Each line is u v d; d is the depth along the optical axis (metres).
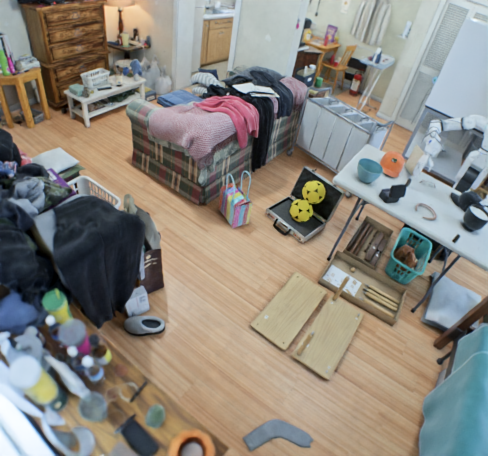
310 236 2.754
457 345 1.917
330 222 2.975
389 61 4.587
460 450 1.227
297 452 1.603
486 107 2.895
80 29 3.416
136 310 2.005
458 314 2.219
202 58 5.243
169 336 1.990
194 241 2.577
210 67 5.502
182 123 2.427
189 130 2.382
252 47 3.551
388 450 1.649
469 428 1.289
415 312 2.380
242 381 1.856
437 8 3.695
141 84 3.882
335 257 2.669
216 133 2.440
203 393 1.772
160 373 1.814
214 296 2.250
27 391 0.924
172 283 2.272
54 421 0.928
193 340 1.997
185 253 2.479
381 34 4.847
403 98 4.629
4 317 1.222
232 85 2.957
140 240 1.663
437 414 1.597
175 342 1.968
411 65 4.306
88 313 1.589
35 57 3.457
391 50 4.980
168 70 4.386
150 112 2.617
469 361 1.623
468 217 1.937
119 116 3.832
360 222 3.043
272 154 3.494
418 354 2.121
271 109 2.880
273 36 3.345
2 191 1.428
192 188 2.795
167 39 4.078
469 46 2.695
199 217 2.773
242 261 2.506
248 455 1.565
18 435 0.956
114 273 1.662
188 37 4.138
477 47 2.659
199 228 2.683
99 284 1.568
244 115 2.602
